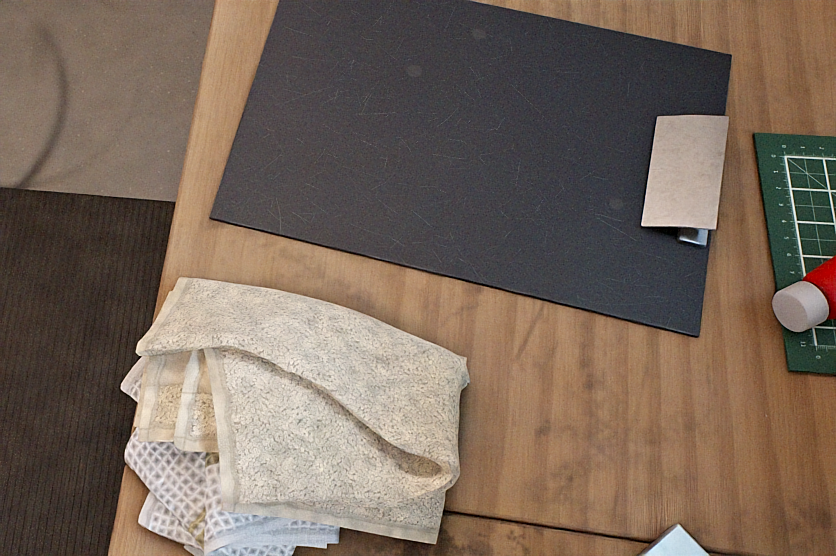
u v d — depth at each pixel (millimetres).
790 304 597
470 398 606
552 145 666
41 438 1542
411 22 707
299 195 658
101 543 1480
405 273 638
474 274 633
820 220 640
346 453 539
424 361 574
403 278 637
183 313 582
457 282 635
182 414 546
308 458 529
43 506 1503
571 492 583
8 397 1569
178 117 1758
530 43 697
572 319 623
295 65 696
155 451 577
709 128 651
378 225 648
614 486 583
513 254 637
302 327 558
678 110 674
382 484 541
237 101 690
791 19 702
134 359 1586
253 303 584
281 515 539
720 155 641
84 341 1600
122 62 1805
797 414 596
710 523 574
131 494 590
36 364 1588
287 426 530
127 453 588
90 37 1828
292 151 670
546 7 712
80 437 1541
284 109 683
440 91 685
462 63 693
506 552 571
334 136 674
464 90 684
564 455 591
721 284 629
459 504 582
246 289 605
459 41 700
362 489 537
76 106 1773
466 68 691
